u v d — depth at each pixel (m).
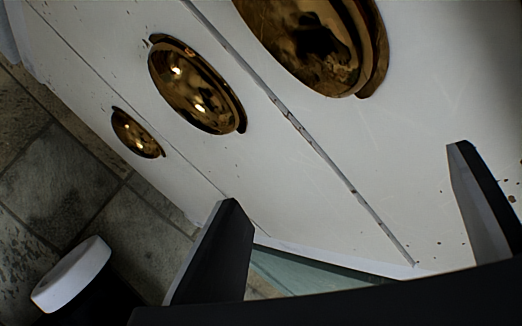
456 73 0.121
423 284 0.055
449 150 0.102
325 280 0.509
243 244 0.131
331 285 0.513
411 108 0.150
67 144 0.750
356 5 0.120
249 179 0.351
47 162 0.723
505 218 0.069
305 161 0.251
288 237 0.436
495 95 0.116
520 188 0.142
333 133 0.203
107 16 0.249
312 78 0.138
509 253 0.061
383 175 0.206
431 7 0.107
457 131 0.143
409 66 0.133
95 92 0.443
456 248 0.218
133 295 0.646
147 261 0.837
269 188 0.338
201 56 0.219
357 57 0.130
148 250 0.841
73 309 0.564
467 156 0.095
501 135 0.128
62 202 0.737
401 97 0.149
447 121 0.143
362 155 0.203
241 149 0.302
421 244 0.244
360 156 0.205
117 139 0.596
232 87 0.229
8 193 0.671
